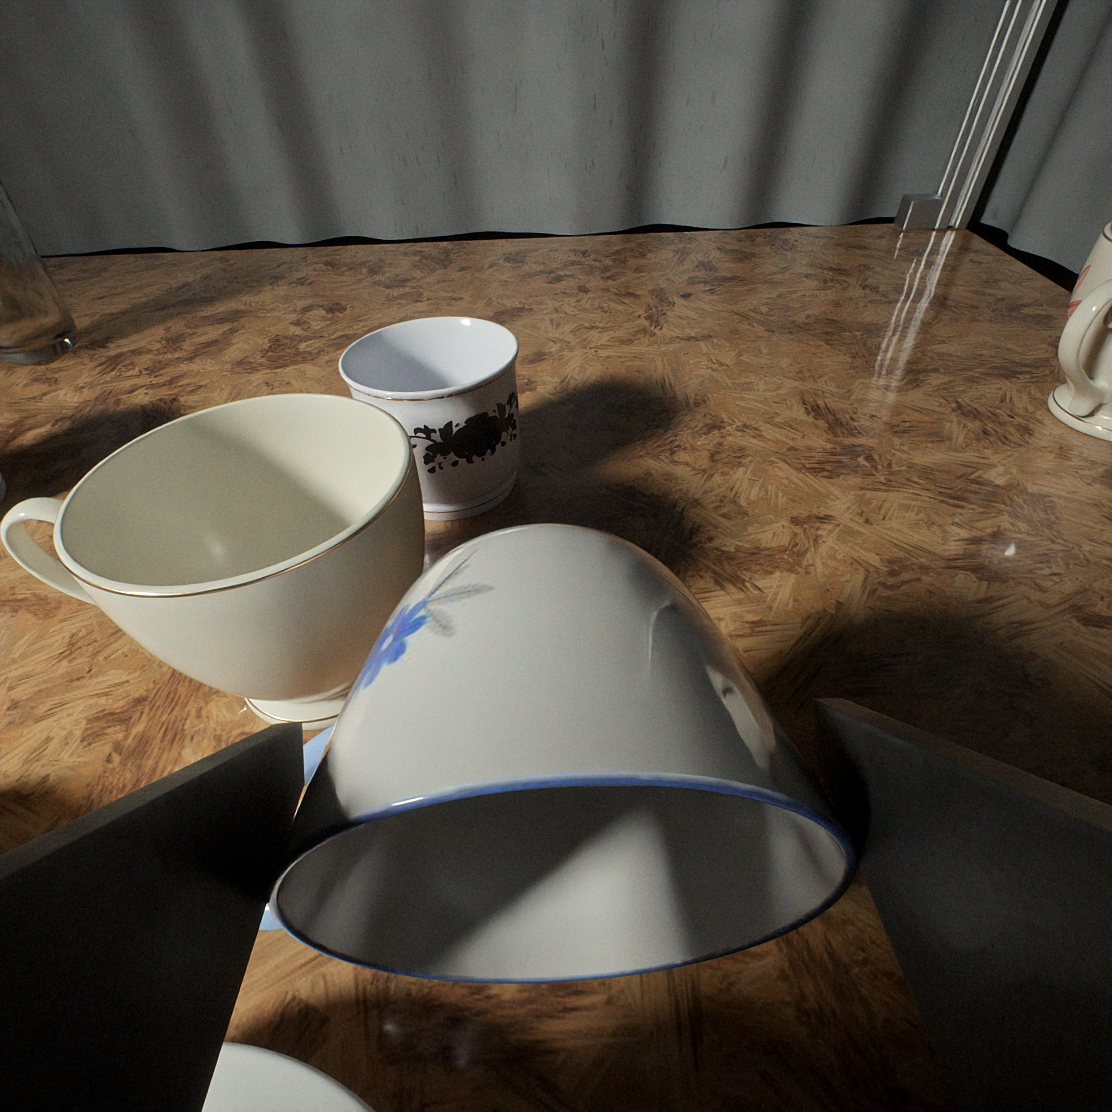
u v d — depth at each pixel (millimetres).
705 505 297
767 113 569
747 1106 137
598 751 64
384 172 630
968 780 58
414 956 113
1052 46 510
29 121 618
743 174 601
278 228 678
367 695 86
